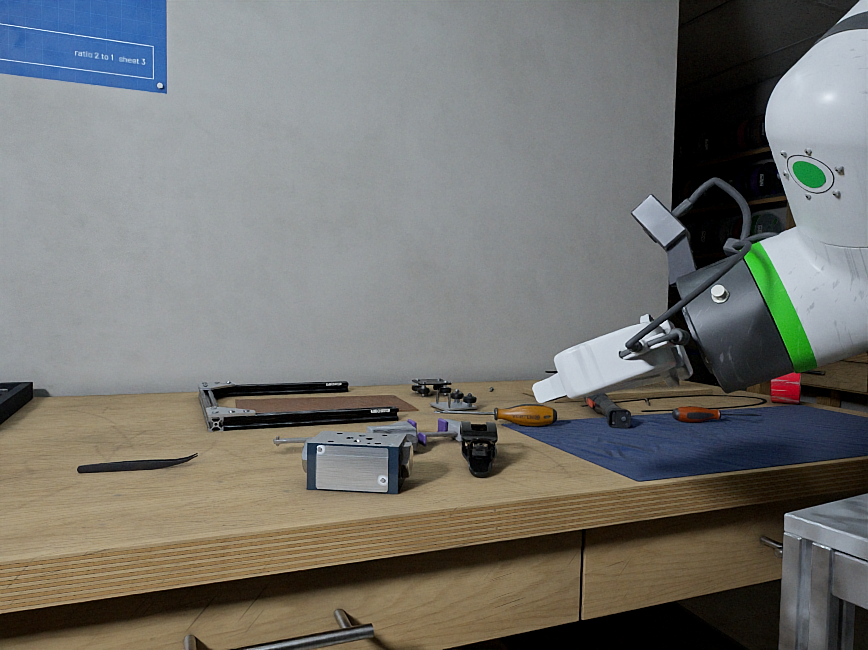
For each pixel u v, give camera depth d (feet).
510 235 4.944
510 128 4.900
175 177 4.003
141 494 1.997
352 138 4.427
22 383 3.579
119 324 3.920
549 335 5.123
